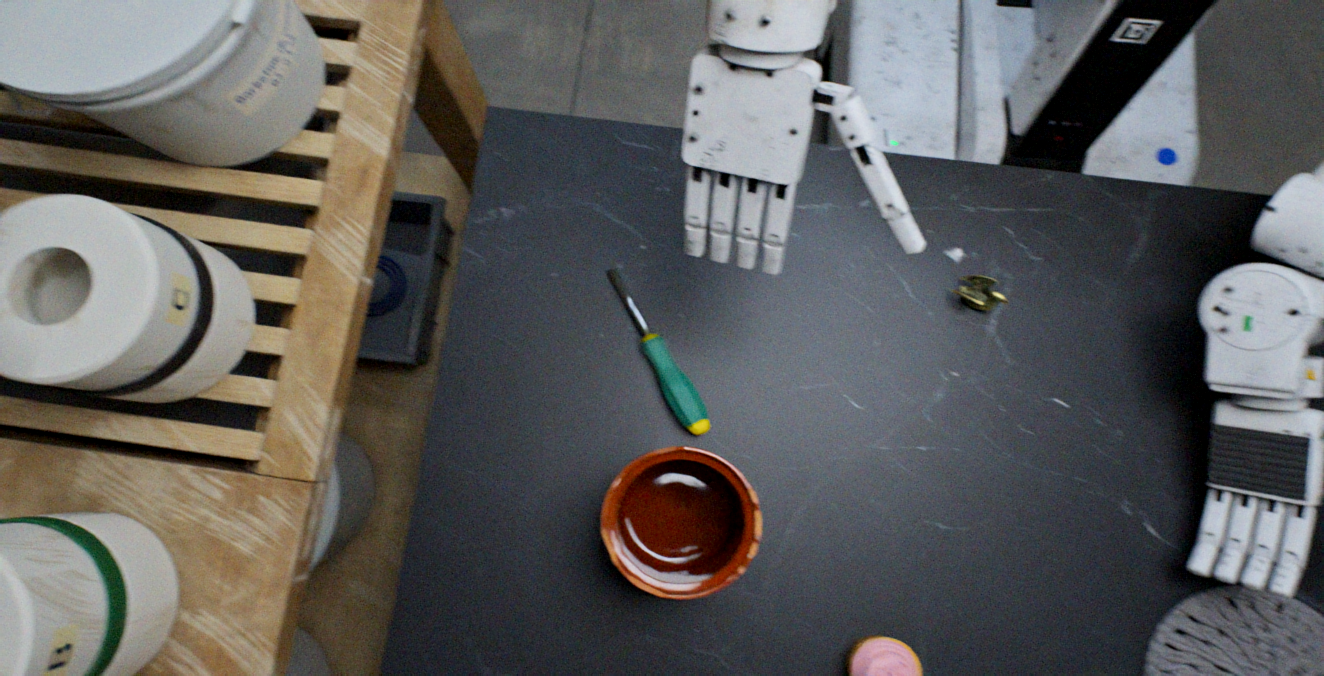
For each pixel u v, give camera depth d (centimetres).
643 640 80.4
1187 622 79.4
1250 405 74.4
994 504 82.6
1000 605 80.8
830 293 86.7
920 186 88.8
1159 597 80.8
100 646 61.0
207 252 70.6
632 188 89.0
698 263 87.4
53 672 56.6
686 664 79.9
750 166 58.0
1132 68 102.3
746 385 85.0
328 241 76.2
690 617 80.7
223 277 70.5
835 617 80.7
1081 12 100.3
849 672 78.1
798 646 80.2
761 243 87.8
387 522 138.5
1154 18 94.8
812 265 87.3
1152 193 88.5
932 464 83.3
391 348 143.6
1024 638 80.2
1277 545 74.2
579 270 87.4
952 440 83.8
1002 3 148.3
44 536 60.7
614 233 88.1
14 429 85.9
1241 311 72.2
